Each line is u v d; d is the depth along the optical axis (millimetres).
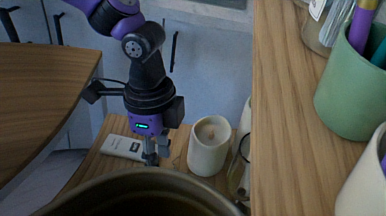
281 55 294
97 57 627
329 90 227
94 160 490
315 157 211
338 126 229
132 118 367
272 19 344
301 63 294
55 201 276
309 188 190
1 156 447
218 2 954
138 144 527
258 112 227
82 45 887
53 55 590
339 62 215
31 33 838
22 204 1105
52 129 478
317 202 183
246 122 533
